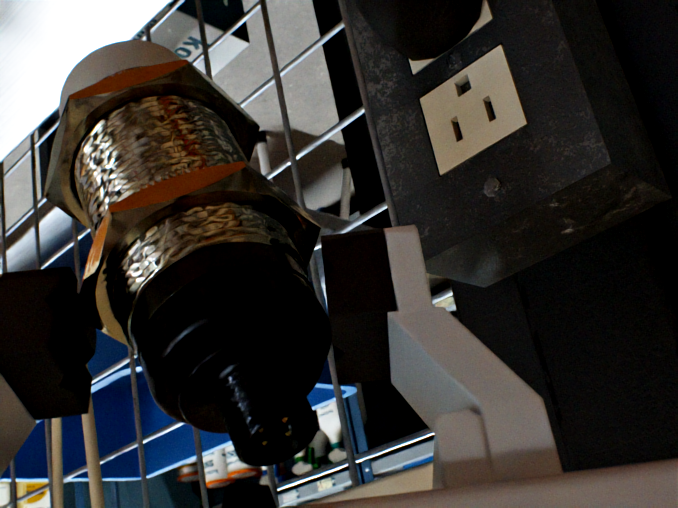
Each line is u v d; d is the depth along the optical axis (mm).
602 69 252
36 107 405
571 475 89
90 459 326
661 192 247
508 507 86
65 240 745
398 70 281
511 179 243
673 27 273
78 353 126
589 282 267
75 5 348
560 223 254
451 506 87
